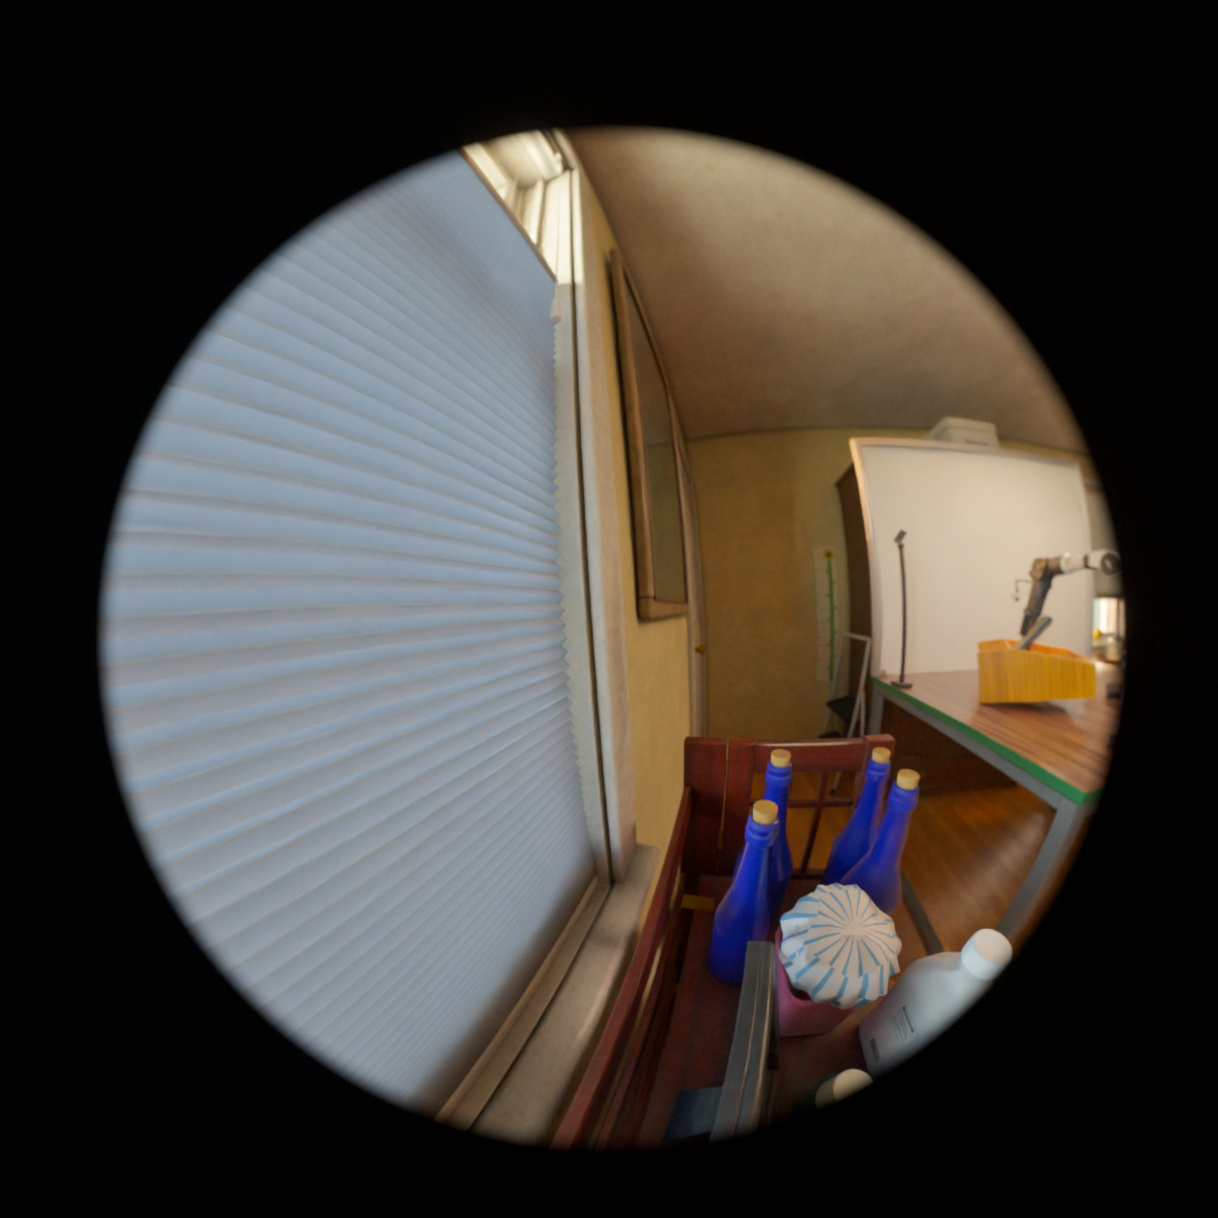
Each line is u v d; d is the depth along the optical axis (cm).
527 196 24.7
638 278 67.8
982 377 63.6
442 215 8.7
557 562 29.5
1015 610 67.9
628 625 42.1
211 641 5.3
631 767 35.7
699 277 65.6
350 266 6.0
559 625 27.8
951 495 75.9
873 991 8.7
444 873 13.5
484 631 18.7
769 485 177.2
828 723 178.4
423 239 8.7
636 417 42.6
